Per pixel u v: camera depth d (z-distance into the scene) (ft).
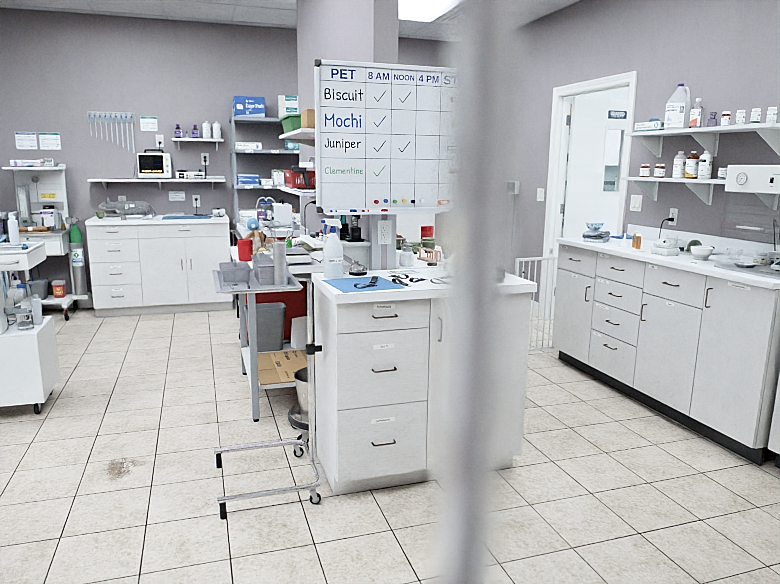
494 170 0.495
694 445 10.198
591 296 13.057
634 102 14.254
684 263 10.483
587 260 13.124
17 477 8.893
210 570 6.913
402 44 20.932
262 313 12.693
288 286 7.686
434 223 21.188
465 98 0.487
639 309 11.633
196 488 8.676
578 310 13.538
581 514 8.126
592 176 17.884
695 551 7.343
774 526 7.866
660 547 7.419
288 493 8.577
